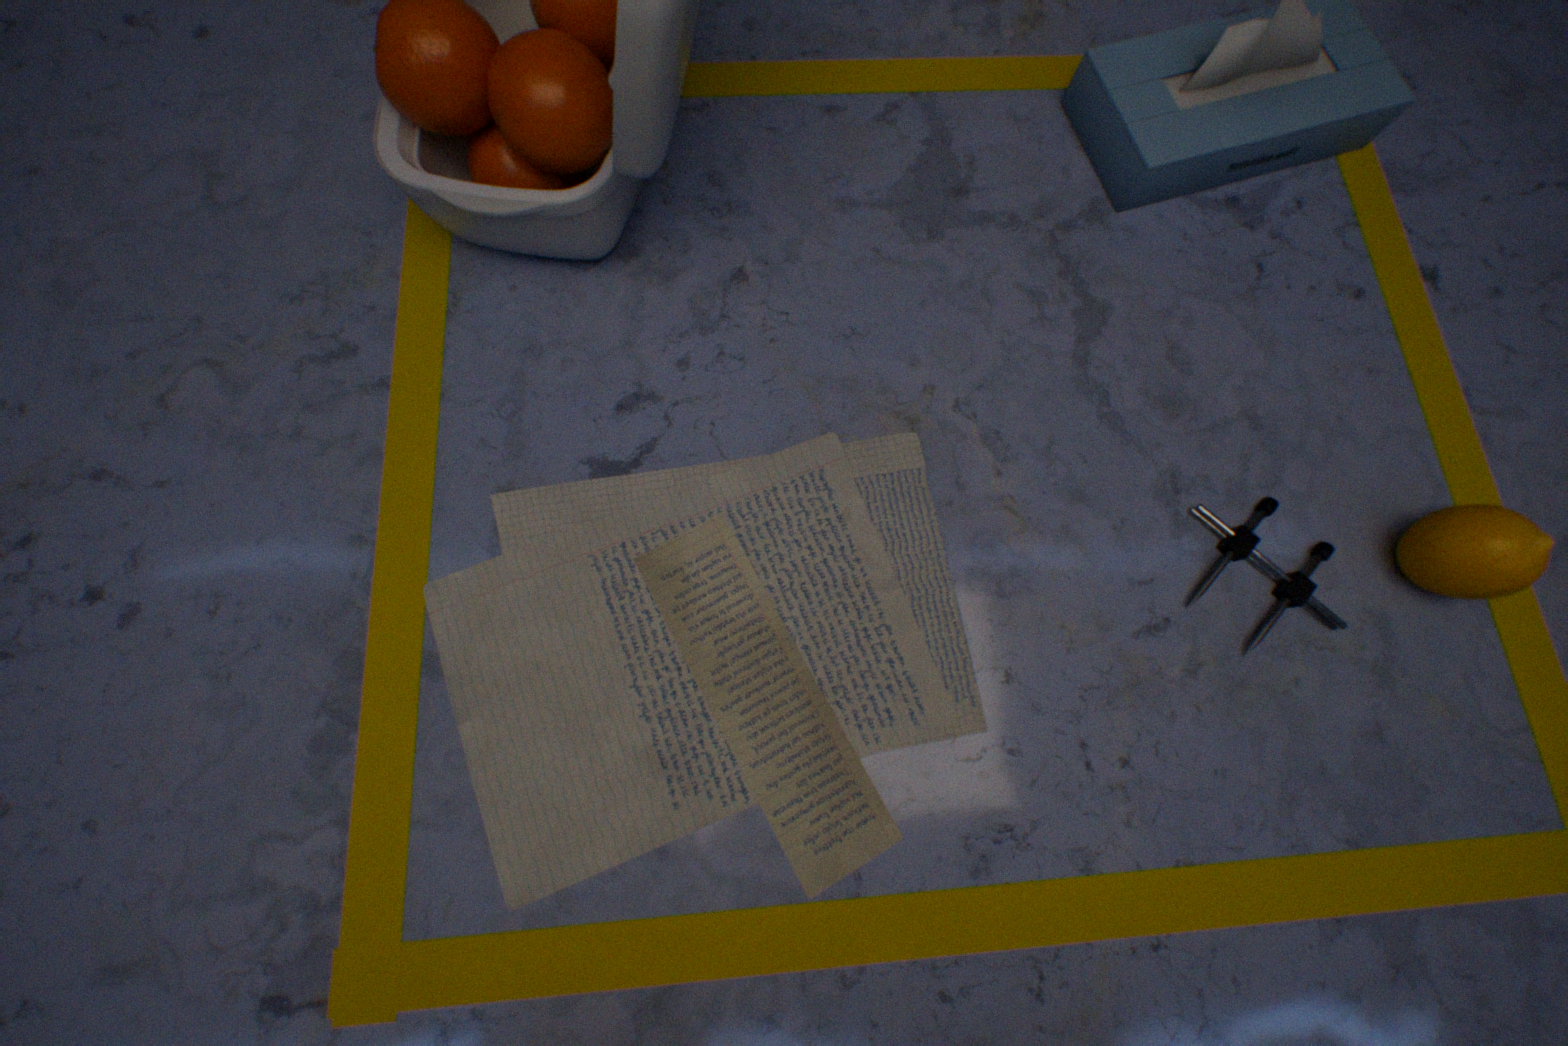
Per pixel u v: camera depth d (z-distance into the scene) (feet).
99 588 1.456
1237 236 1.782
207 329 1.623
